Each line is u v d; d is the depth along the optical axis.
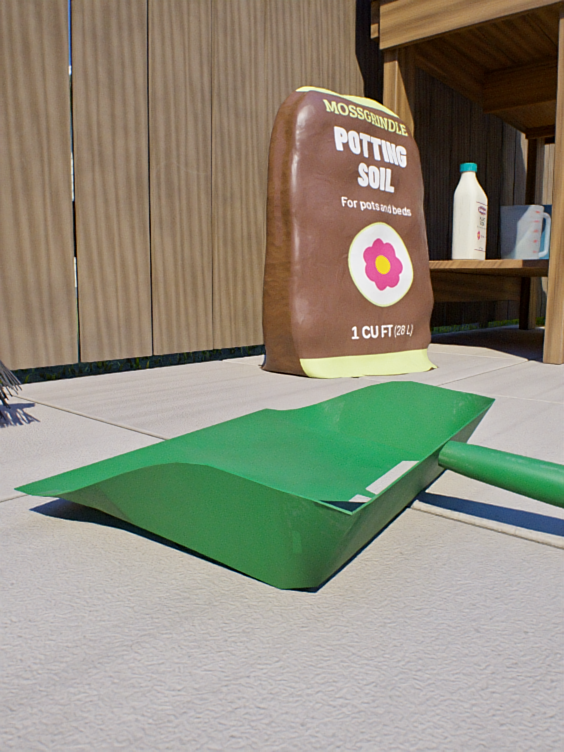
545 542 0.352
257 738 0.191
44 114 0.861
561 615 0.265
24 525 0.364
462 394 0.513
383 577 0.304
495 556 0.327
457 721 0.199
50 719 0.197
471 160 2.003
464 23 1.200
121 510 0.334
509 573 0.307
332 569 0.285
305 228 0.950
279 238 0.964
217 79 1.109
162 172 1.037
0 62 0.802
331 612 0.270
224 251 1.171
